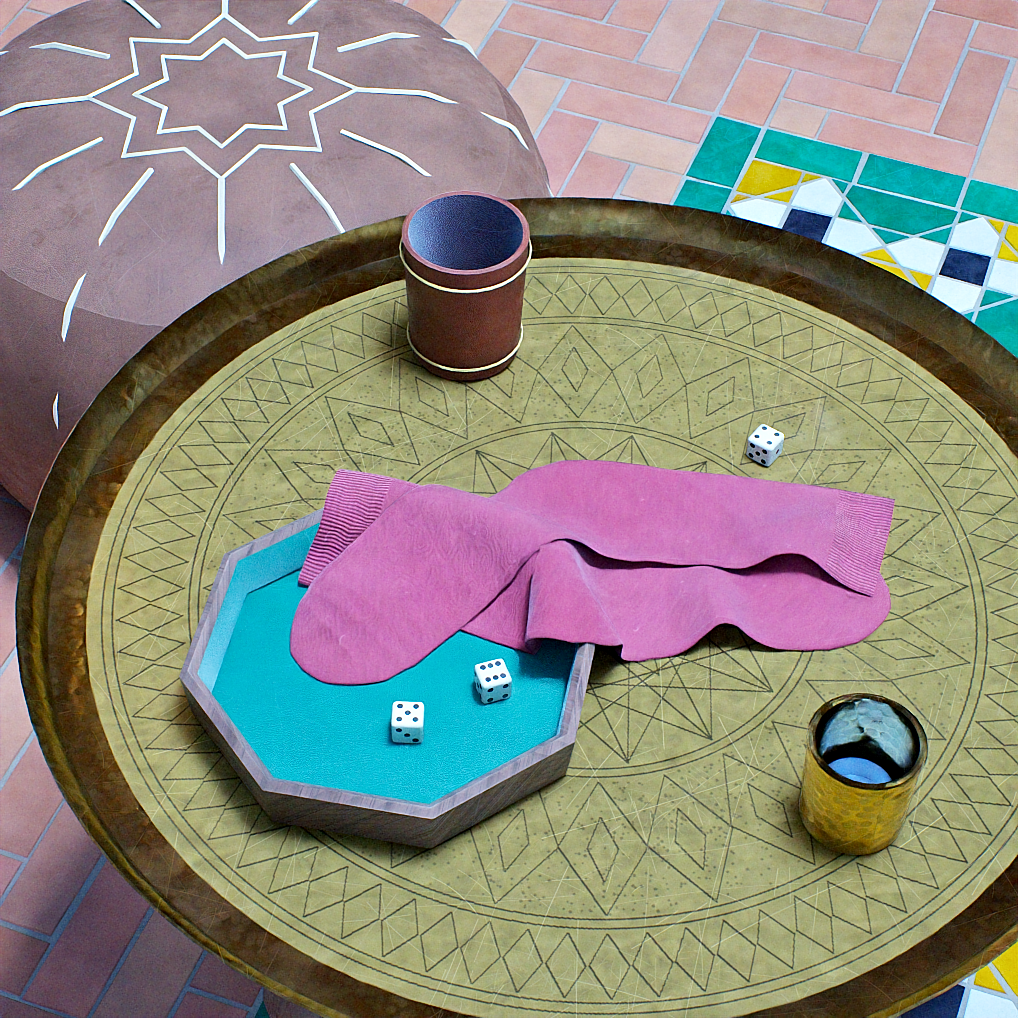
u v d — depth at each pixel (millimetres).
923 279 2043
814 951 1070
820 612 1207
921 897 1091
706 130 2182
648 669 1181
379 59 1727
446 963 1061
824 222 2093
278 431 1291
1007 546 1244
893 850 1109
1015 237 2084
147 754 1138
